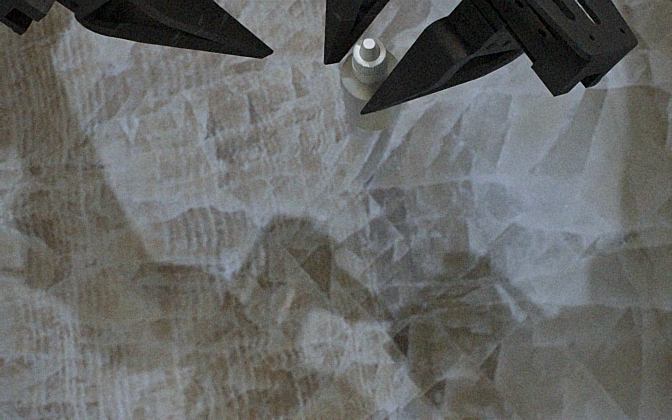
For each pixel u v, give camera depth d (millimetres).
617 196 740
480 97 760
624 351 711
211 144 753
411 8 779
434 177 745
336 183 744
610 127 753
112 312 722
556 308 719
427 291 723
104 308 723
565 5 462
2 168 750
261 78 766
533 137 752
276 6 781
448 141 752
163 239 735
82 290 726
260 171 747
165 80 766
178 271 729
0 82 768
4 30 778
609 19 475
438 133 753
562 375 707
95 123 758
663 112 756
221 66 769
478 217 737
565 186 742
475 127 754
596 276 725
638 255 728
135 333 718
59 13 781
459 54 481
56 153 753
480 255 730
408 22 776
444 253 730
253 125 757
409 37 773
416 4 780
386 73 548
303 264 729
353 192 743
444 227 735
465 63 521
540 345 713
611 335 714
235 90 764
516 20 470
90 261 732
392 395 705
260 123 757
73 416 704
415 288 724
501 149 750
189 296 724
